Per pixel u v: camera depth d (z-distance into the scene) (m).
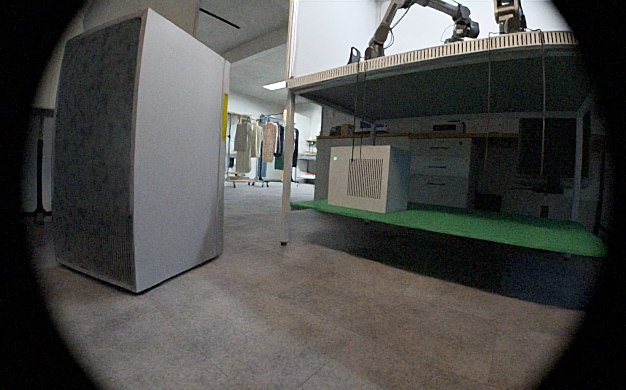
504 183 2.107
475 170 2.133
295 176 7.815
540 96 1.102
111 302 0.667
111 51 0.703
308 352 0.560
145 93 0.700
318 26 1.489
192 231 0.949
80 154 0.753
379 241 1.577
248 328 0.635
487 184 2.191
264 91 7.260
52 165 0.803
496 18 0.785
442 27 1.706
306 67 1.444
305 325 0.667
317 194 2.787
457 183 1.838
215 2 3.177
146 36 0.673
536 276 1.044
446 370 0.505
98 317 0.585
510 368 0.492
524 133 1.470
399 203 1.325
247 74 5.949
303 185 7.026
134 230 0.702
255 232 1.618
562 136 1.341
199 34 4.054
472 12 1.572
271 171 8.697
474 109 1.476
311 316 0.713
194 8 2.034
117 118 0.701
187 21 2.006
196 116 0.923
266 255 1.202
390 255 1.310
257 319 0.679
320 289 0.886
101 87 0.717
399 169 1.287
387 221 1.026
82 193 0.757
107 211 0.725
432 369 0.510
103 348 0.477
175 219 0.861
